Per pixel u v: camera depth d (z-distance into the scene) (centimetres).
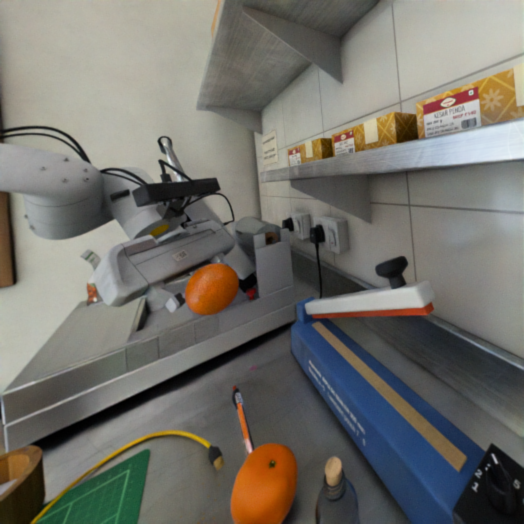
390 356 47.1
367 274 57.3
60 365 38.4
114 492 29.1
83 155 39.2
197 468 31.1
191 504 27.6
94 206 36.3
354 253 61.0
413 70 42.6
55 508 28.1
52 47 87.1
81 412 38.0
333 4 48.1
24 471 27.5
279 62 69.8
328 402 37.0
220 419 37.4
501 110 17.3
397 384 33.4
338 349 40.4
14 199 80.3
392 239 49.8
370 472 29.1
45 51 86.1
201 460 32.0
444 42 37.5
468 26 34.4
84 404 38.2
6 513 25.2
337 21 53.5
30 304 81.2
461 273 38.0
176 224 44.5
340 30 56.9
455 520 19.9
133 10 101.3
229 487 28.9
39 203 31.2
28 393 35.0
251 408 38.8
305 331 46.8
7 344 78.0
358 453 31.2
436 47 38.7
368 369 35.7
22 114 82.2
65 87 88.5
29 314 80.9
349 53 56.9
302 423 35.7
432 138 15.7
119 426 37.7
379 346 50.1
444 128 20.9
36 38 85.0
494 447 24.5
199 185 41.3
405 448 25.8
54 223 34.0
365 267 57.8
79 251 88.5
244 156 125.3
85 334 46.5
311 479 29.0
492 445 24.6
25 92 82.9
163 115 105.6
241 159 124.3
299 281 85.3
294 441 33.3
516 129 11.8
